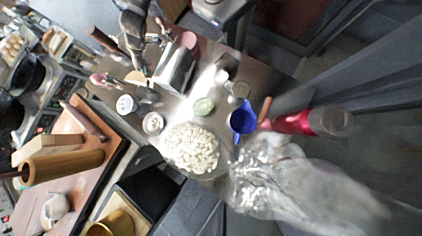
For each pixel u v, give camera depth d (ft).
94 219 1.444
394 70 0.777
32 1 9.321
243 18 2.546
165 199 1.738
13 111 3.191
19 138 3.619
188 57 1.555
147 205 1.478
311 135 0.868
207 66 1.804
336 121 0.684
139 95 1.708
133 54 1.312
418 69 0.728
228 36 3.444
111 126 1.925
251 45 4.626
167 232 3.898
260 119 1.469
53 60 3.974
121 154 1.991
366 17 3.298
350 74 1.056
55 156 1.225
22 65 3.569
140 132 1.791
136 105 1.779
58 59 3.594
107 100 2.007
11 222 1.910
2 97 3.477
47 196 1.856
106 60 2.185
